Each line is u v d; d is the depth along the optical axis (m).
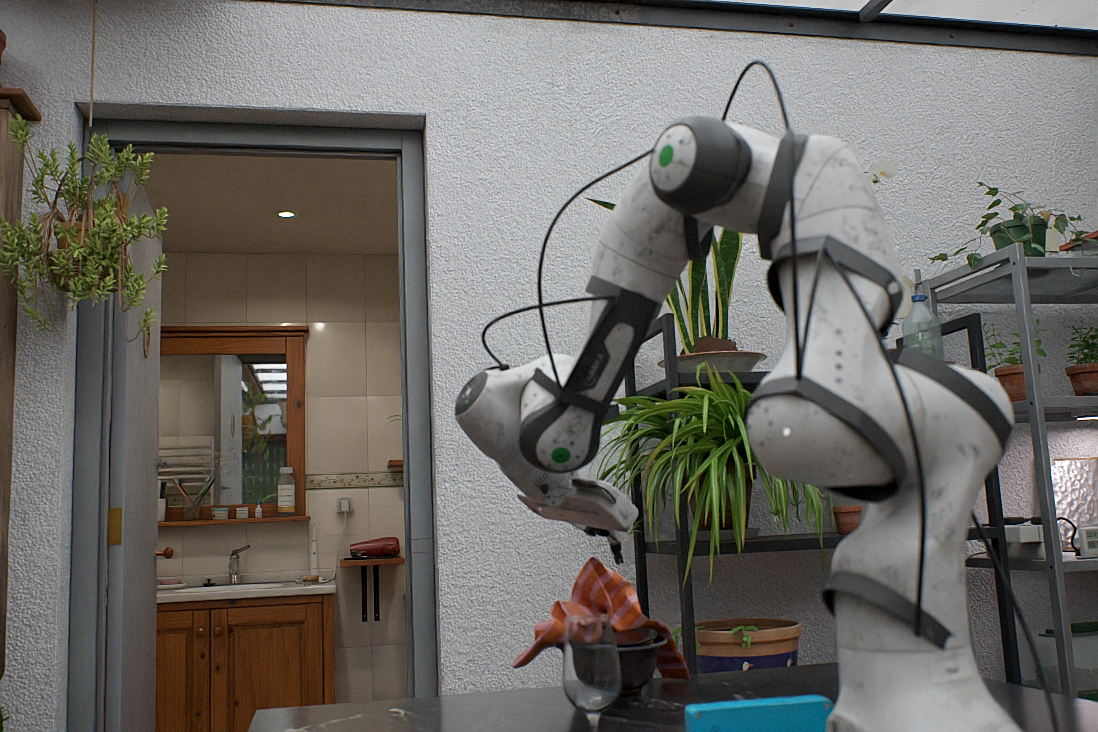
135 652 2.622
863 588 0.823
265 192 3.508
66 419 2.298
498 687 2.368
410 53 2.585
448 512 2.411
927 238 2.819
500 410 1.286
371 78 2.551
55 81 2.384
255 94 2.480
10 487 2.210
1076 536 2.690
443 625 2.366
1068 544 2.675
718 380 2.131
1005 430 0.877
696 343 2.364
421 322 2.574
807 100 2.811
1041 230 2.510
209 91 2.458
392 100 2.554
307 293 4.283
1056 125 2.980
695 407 2.118
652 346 2.592
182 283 4.180
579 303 2.569
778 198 0.948
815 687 1.446
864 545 0.846
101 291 2.082
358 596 4.122
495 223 2.557
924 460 0.848
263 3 2.525
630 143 2.675
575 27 2.697
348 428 4.226
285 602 3.634
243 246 4.157
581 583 1.467
